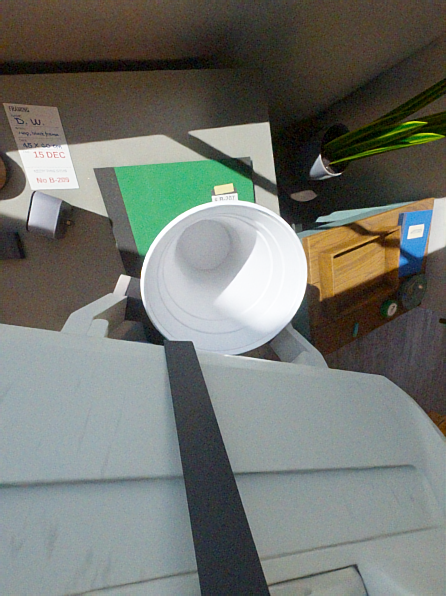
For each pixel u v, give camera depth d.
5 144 0.335
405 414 0.096
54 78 0.337
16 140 0.338
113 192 0.396
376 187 0.865
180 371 0.069
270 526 0.054
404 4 0.450
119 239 0.420
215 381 0.074
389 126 0.514
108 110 0.371
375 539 0.058
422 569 0.053
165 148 0.418
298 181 0.811
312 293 0.613
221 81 0.424
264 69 0.554
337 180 1.001
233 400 0.072
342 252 0.605
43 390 0.055
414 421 0.095
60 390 0.056
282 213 1.403
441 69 0.615
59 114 0.349
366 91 0.789
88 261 0.418
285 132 0.742
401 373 2.627
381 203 0.868
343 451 0.073
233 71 0.428
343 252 0.606
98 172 0.380
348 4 0.415
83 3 0.304
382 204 0.866
